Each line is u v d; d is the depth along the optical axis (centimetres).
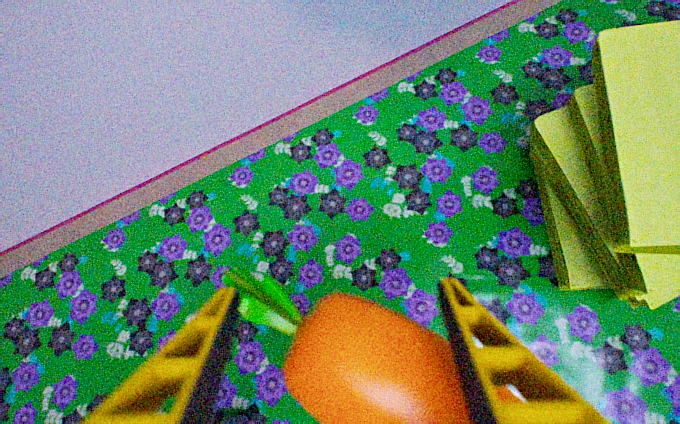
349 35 38.1
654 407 31.0
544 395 8.2
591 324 33.4
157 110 35.5
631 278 25.7
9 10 23.3
